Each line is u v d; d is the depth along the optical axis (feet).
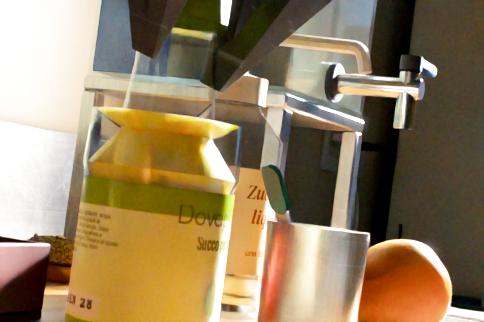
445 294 2.230
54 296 2.273
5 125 3.211
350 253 1.914
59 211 3.534
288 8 1.149
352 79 2.930
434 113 6.959
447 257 6.849
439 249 6.873
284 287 1.911
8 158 3.242
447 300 2.241
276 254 1.931
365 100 6.739
